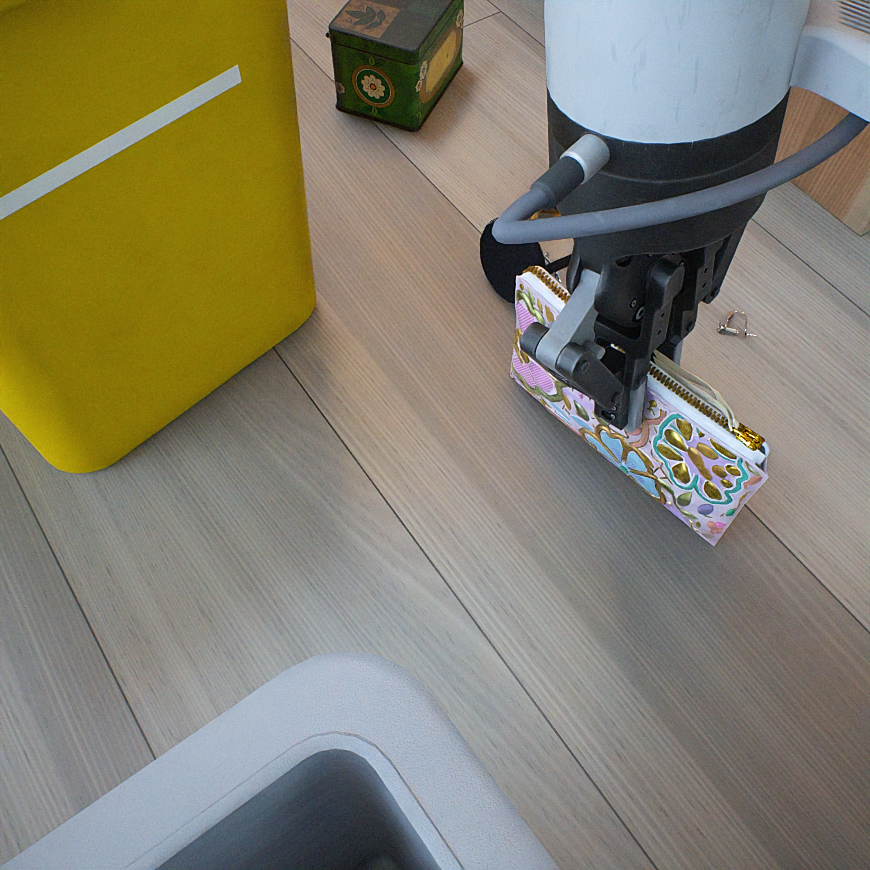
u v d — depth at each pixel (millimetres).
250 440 461
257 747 169
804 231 546
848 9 242
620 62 232
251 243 414
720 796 370
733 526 437
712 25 219
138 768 373
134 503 440
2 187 296
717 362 491
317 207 552
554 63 254
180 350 427
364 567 423
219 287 418
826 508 443
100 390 402
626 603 415
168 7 299
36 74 279
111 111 309
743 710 389
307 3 667
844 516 441
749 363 491
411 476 450
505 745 380
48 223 320
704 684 395
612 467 454
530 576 422
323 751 170
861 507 444
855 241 542
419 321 504
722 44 223
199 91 332
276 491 445
